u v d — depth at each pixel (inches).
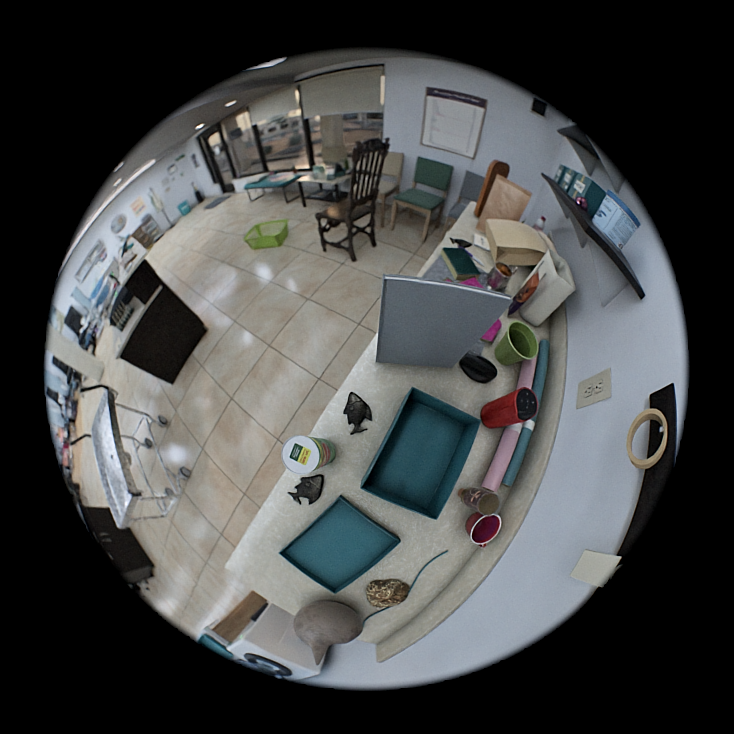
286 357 61.03
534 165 31.76
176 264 87.40
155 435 50.38
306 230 85.11
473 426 17.00
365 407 19.87
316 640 5.67
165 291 40.63
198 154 73.60
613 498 4.13
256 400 56.28
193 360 61.39
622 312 8.34
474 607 7.46
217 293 72.63
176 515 39.84
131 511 16.70
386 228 84.04
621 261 5.44
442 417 19.53
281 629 11.06
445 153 50.83
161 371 50.69
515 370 21.28
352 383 21.06
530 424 17.40
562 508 8.61
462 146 43.43
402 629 9.49
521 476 16.07
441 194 72.18
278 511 16.36
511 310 22.76
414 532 15.62
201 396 56.53
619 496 3.66
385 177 77.04
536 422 18.63
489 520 14.51
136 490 19.23
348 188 92.91
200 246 90.97
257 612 14.70
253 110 39.06
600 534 3.31
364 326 64.34
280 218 92.24
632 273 5.20
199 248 90.13
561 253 24.18
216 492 45.55
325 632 6.67
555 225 27.53
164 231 121.35
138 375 59.54
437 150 51.13
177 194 103.41
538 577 5.40
